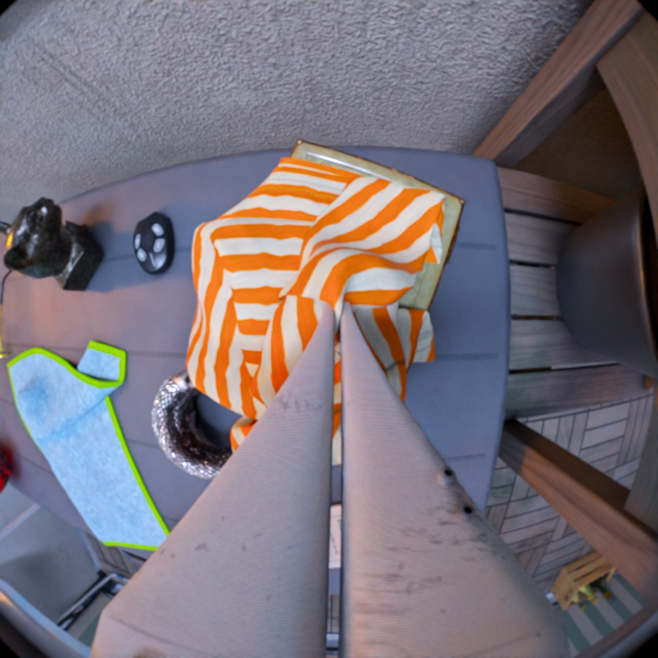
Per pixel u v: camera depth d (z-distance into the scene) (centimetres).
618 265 18.0
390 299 10.9
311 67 24.1
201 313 17.3
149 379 22.8
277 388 13.3
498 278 21.0
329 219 14.2
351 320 9.7
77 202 22.7
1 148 19.5
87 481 22.8
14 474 25.4
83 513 23.0
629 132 9.4
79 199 22.6
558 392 31.4
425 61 21.7
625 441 71.5
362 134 38.4
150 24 13.5
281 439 5.1
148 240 21.0
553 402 31.4
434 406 21.6
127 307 22.6
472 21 14.4
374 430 5.2
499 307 21.0
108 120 26.2
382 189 14.2
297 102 30.6
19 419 24.5
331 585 22.8
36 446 24.4
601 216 22.1
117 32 12.7
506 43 15.9
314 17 16.6
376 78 25.7
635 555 7.1
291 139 39.8
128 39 14.3
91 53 13.8
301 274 11.2
